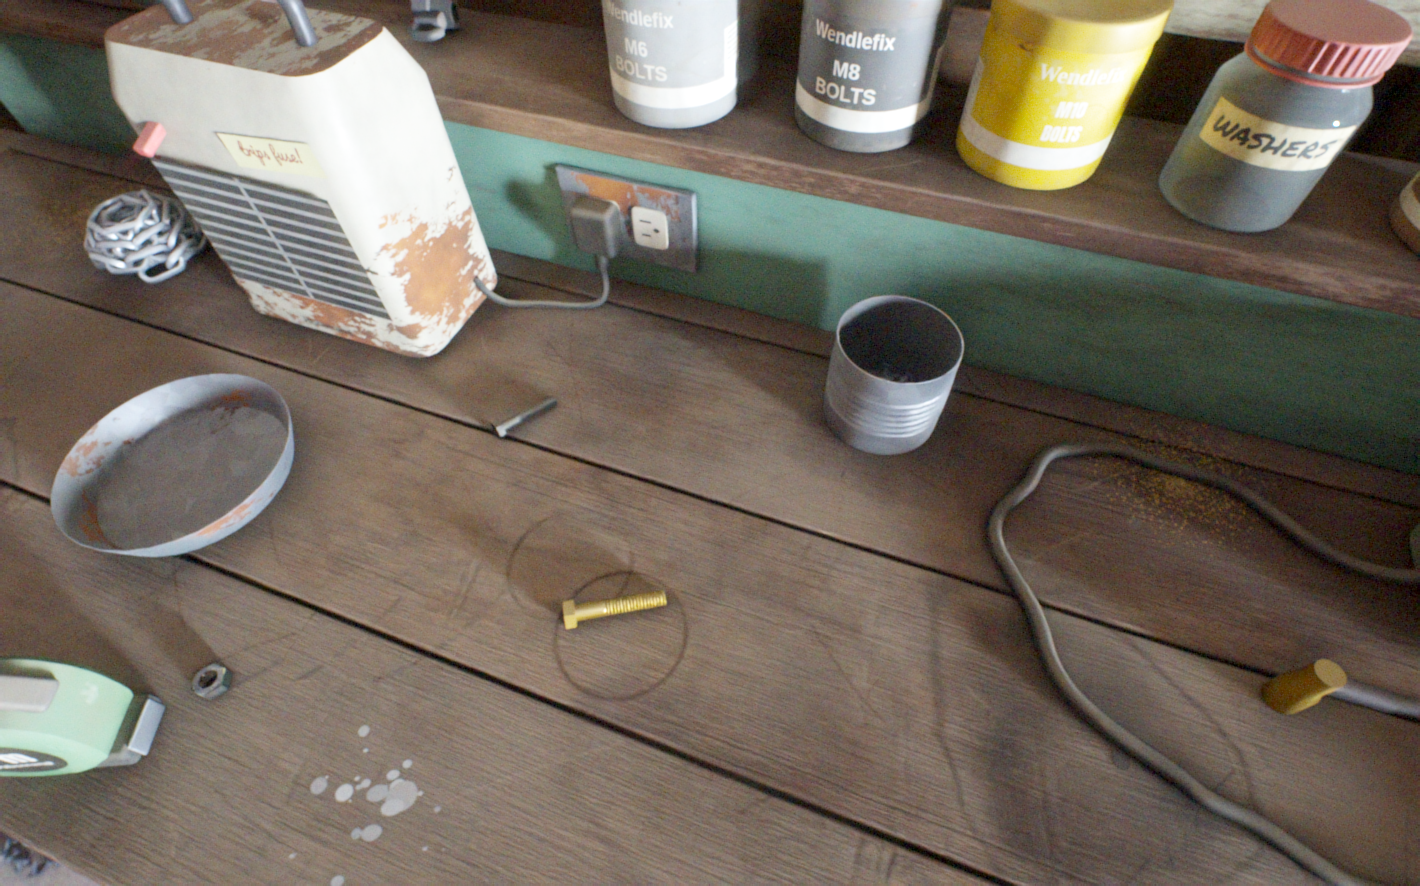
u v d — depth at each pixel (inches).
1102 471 18.94
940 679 15.58
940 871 13.36
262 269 20.67
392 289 19.38
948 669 15.71
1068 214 16.41
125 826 13.94
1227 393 18.86
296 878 13.38
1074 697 14.97
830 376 18.91
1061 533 17.79
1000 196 16.87
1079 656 15.87
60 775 14.53
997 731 14.90
